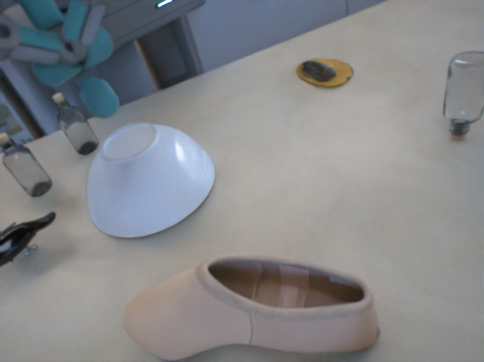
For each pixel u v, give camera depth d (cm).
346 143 51.4
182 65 218.2
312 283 34.6
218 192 50.6
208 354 35.6
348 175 47.3
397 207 42.2
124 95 84.5
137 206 46.4
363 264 38.3
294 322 29.2
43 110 168.8
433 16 70.0
